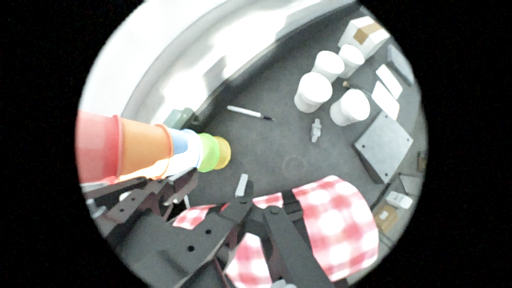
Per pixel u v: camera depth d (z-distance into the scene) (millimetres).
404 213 680
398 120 221
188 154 163
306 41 310
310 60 304
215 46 188
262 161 310
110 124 57
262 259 105
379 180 197
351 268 66
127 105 191
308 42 308
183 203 321
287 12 166
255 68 283
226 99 311
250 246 121
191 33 185
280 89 316
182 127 276
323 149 281
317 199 149
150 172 103
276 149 305
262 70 312
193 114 272
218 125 343
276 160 303
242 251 118
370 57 253
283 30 232
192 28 175
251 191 80
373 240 69
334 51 287
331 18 247
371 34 152
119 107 182
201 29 192
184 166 161
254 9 183
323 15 224
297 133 298
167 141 125
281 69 320
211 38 194
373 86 252
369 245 69
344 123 249
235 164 323
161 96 205
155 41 150
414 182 691
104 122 51
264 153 311
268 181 302
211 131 346
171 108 193
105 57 84
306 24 234
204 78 197
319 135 261
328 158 276
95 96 108
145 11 82
